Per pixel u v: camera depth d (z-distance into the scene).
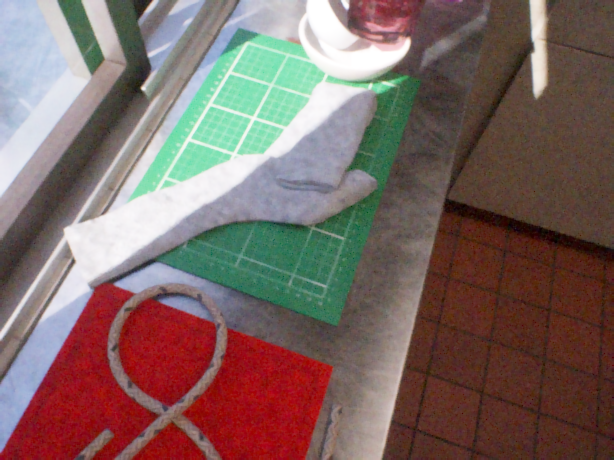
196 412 0.364
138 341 0.387
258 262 0.425
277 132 0.494
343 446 0.361
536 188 1.312
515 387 1.321
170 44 0.511
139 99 0.495
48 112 0.482
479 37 0.576
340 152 0.461
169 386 0.372
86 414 0.361
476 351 1.364
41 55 0.536
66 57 0.483
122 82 0.464
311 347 0.395
